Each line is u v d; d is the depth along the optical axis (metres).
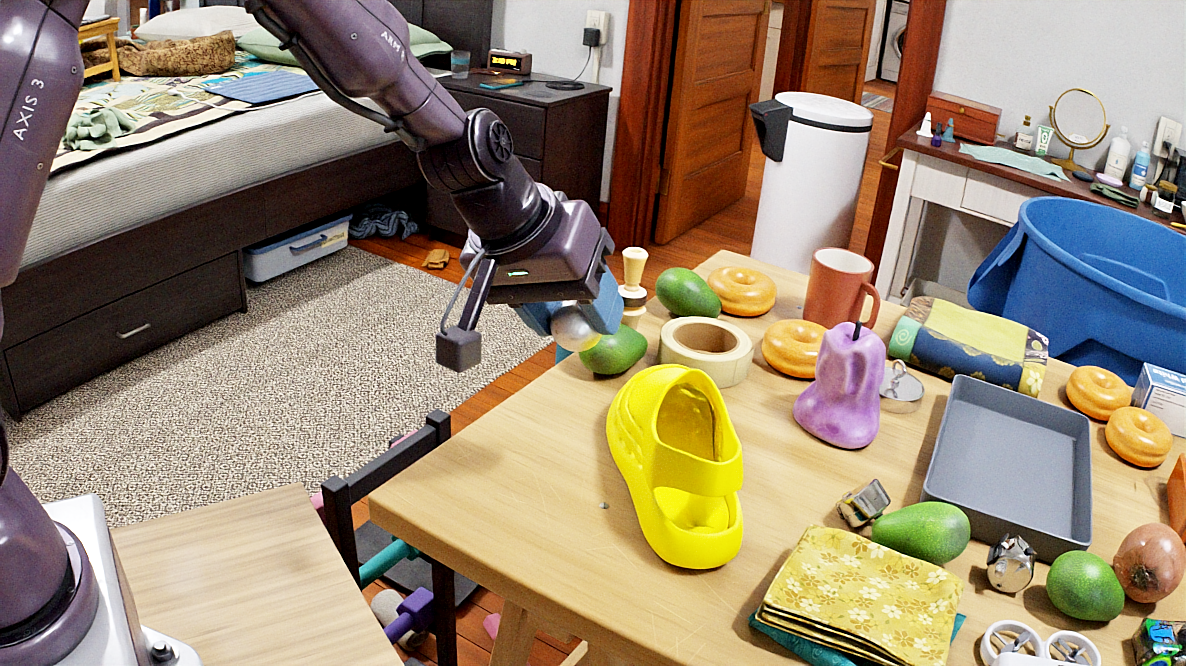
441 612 1.187
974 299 1.606
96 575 0.449
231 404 2.054
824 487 0.764
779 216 2.766
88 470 1.735
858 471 0.790
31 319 1.811
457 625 1.499
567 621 0.619
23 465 1.704
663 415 0.814
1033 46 2.106
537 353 2.439
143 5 5.891
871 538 0.677
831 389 0.818
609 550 0.671
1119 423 0.826
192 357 2.237
